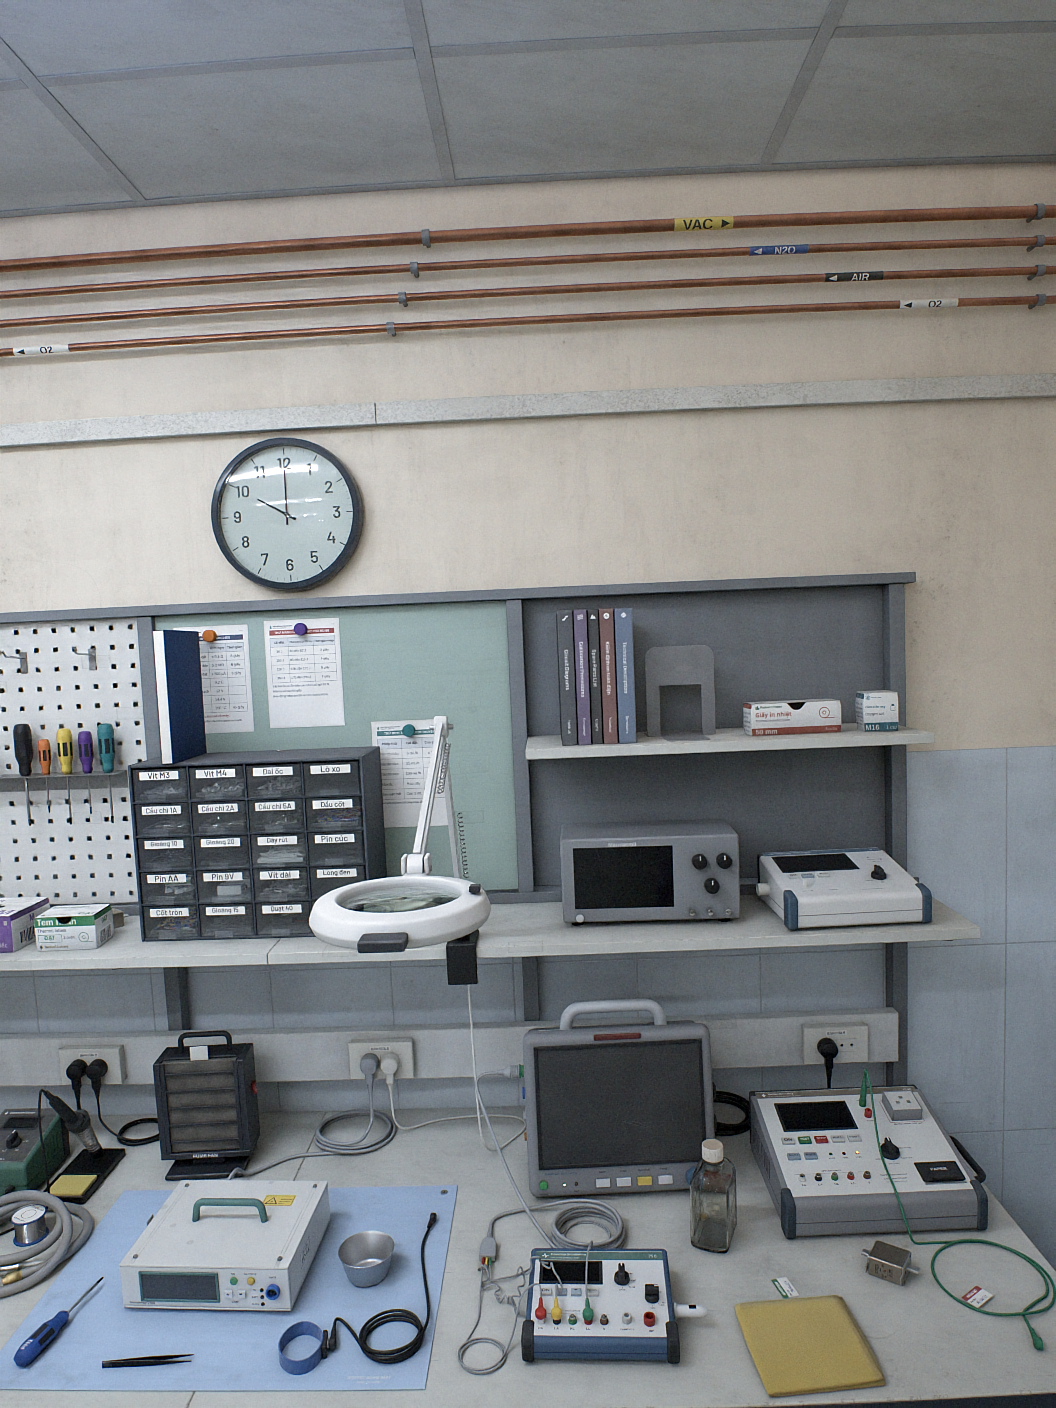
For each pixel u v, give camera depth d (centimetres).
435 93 139.8
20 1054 175.5
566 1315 117.6
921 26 127.4
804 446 171.4
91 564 176.0
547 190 168.8
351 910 86.7
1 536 175.9
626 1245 137.1
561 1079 148.7
